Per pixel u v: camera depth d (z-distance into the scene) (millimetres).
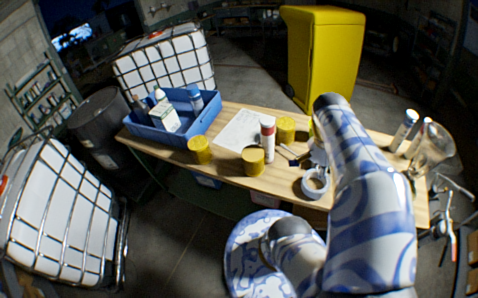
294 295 145
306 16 1488
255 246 539
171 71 2031
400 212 89
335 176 164
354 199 117
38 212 631
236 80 3137
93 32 9454
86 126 1119
